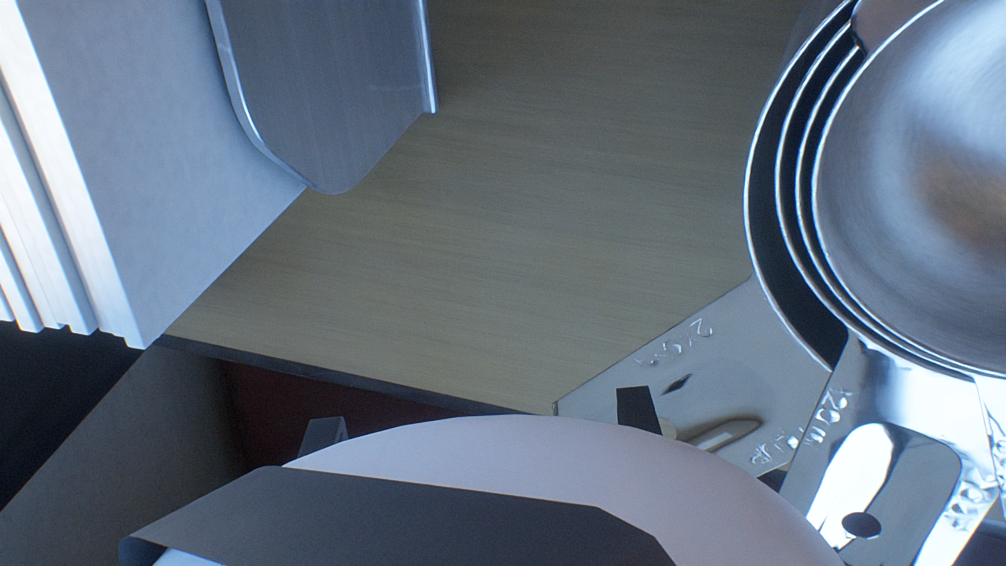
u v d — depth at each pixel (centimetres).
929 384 15.5
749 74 19.4
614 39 19.9
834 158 15.2
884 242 15.9
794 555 8.6
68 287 14.6
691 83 19.9
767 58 19.2
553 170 22.1
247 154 16.4
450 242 24.3
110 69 13.3
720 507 8.7
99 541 70.8
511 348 25.6
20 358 22.3
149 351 71.9
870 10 12.5
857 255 15.4
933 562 17.5
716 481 9.1
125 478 72.1
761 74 19.4
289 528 7.4
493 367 26.2
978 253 16.1
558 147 21.7
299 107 16.9
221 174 15.8
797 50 13.7
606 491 8.4
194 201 15.3
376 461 9.1
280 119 16.5
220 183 15.9
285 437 77.4
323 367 28.4
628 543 5.4
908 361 15.4
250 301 27.9
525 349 25.4
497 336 25.5
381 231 24.8
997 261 16.0
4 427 21.5
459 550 5.8
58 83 12.5
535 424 9.5
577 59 20.4
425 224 24.2
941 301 15.8
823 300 15.3
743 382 16.9
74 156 13.0
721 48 19.3
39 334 22.8
